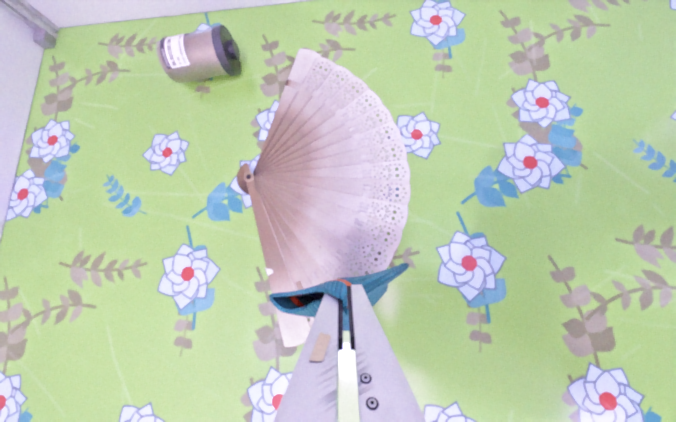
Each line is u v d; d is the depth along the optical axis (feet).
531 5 1.240
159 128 1.263
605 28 1.186
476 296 1.002
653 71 1.128
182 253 1.128
